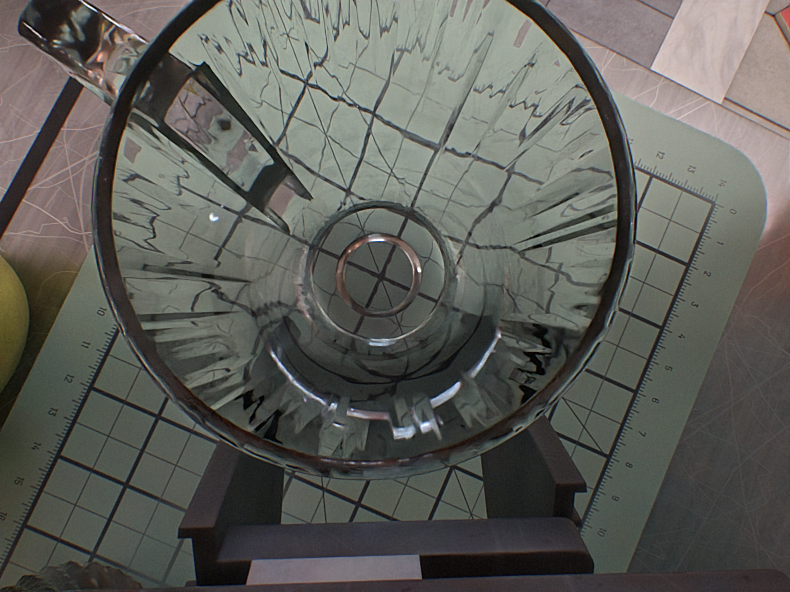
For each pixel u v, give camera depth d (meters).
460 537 0.082
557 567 0.081
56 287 0.204
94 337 0.201
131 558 0.198
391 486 0.203
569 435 0.207
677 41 1.163
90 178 0.206
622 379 0.209
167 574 0.198
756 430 0.213
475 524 0.085
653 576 0.071
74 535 0.197
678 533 0.210
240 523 0.092
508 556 0.080
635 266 0.211
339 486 0.202
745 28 1.171
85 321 0.201
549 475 0.089
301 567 0.076
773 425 0.214
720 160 0.215
